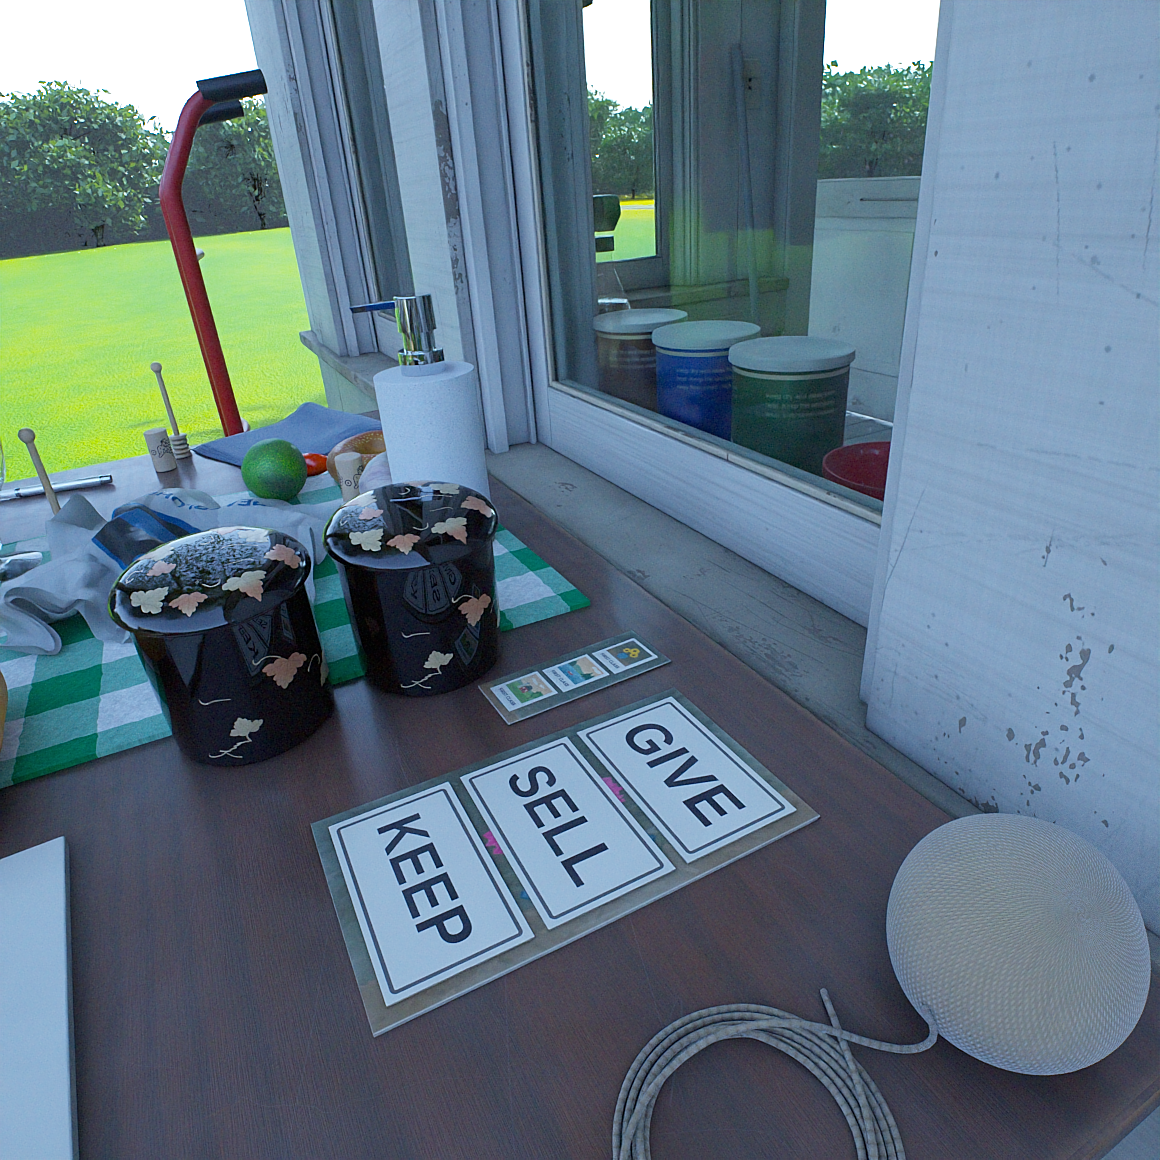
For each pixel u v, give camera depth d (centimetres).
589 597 53.0
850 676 47.9
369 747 40.2
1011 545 32.0
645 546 66.6
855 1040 24.5
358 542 39.5
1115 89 23.9
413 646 41.8
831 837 32.7
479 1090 24.4
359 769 38.7
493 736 40.4
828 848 32.2
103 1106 24.5
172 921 31.0
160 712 43.6
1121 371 26.2
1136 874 30.6
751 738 38.8
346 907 31.0
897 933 24.2
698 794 35.2
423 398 52.8
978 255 29.8
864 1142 22.2
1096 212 25.5
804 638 52.1
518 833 33.8
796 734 38.9
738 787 35.4
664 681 43.7
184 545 39.1
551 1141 22.9
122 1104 24.5
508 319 88.2
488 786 36.6
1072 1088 23.0
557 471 85.2
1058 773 32.8
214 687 36.6
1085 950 20.9
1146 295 24.8
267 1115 24.0
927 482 35.0
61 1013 26.8
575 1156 22.5
